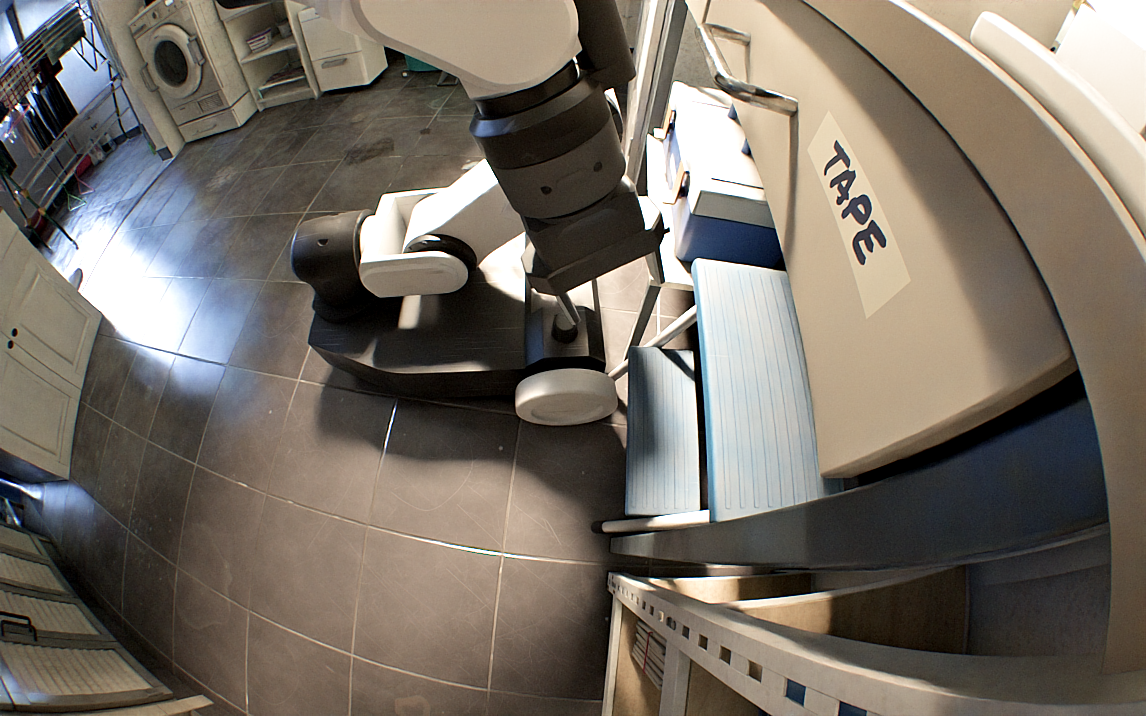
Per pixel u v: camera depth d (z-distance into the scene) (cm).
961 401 6.4
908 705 5.9
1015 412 7.5
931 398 7.5
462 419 84.7
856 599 28.2
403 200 70.4
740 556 20.1
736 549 20.9
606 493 79.9
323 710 49.7
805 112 13.9
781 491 38.9
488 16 12.9
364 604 63.7
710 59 16.1
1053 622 14.3
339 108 145.1
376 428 81.6
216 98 120.9
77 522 47.7
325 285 66.8
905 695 6.2
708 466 41.5
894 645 25.5
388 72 163.1
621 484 81.0
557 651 64.1
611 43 18.6
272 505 69.8
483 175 59.2
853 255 11.2
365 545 69.7
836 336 12.1
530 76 15.8
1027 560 20.8
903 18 5.7
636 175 110.5
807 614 27.7
